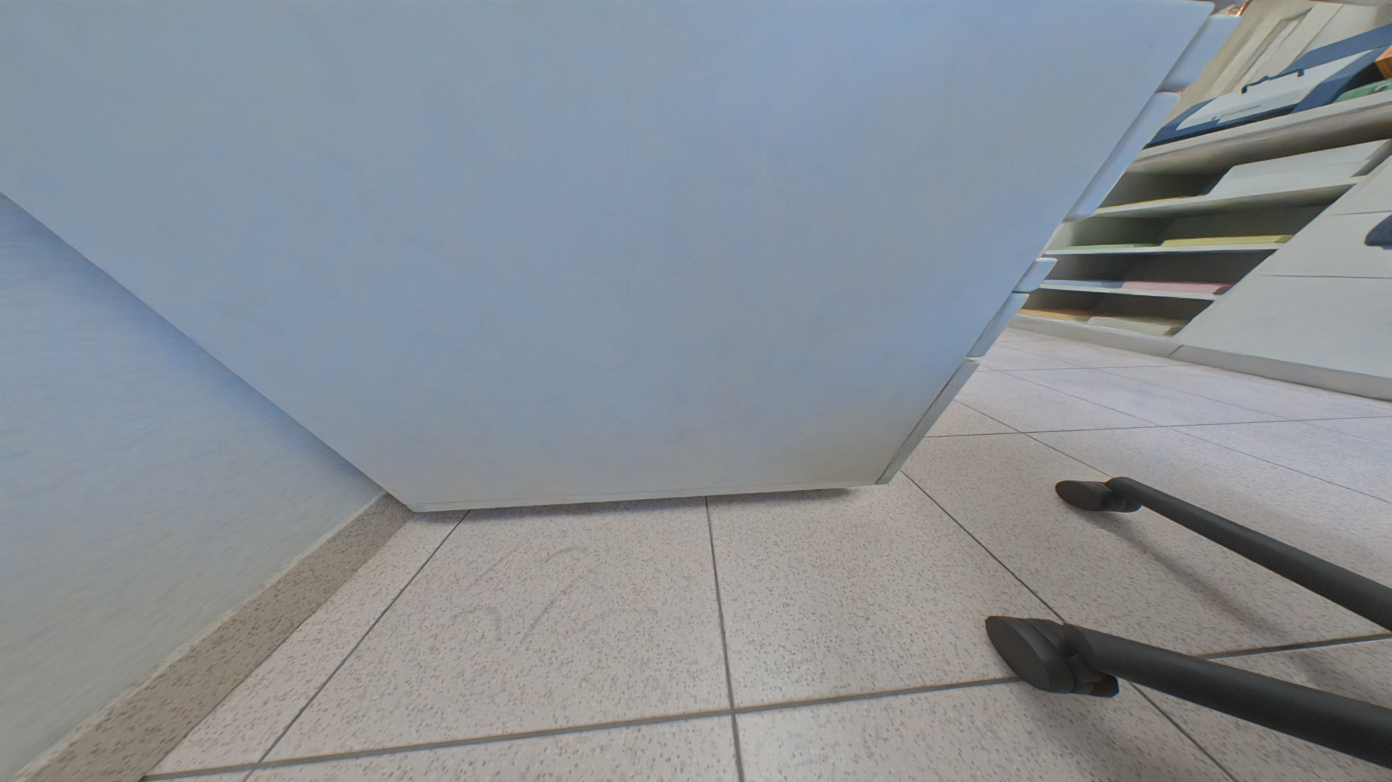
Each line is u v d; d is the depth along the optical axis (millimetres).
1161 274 1250
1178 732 195
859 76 125
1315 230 714
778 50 118
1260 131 772
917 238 170
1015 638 221
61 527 161
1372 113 658
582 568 299
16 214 153
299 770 180
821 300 190
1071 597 274
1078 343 1150
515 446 258
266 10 103
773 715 202
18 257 153
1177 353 952
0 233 149
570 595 274
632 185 143
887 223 163
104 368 175
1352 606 214
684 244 162
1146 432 543
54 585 158
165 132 120
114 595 175
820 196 152
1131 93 135
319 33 107
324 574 268
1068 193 160
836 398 250
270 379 197
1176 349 956
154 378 191
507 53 113
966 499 388
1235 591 280
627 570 297
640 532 339
